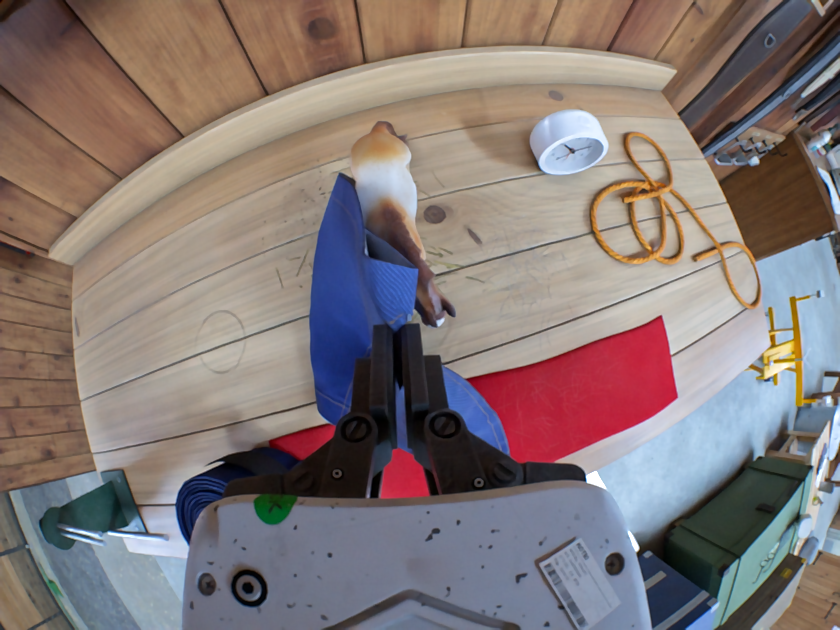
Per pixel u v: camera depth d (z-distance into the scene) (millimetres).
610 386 329
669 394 327
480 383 329
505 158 365
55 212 240
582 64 342
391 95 359
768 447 1135
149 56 161
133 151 265
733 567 578
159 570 1021
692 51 288
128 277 342
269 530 51
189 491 198
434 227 351
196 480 198
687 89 408
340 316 309
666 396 327
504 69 347
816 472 671
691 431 1165
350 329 309
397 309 121
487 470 83
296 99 311
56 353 849
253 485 78
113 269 345
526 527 53
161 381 324
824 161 482
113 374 323
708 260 353
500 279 344
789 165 604
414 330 118
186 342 331
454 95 379
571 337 337
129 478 303
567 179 363
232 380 327
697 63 318
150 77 186
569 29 289
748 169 866
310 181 359
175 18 139
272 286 341
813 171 474
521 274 345
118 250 348
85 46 89
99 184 269
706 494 1114
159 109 236
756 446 1140
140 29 123
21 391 562
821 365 1205
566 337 337
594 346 335
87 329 331
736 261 355
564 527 52
